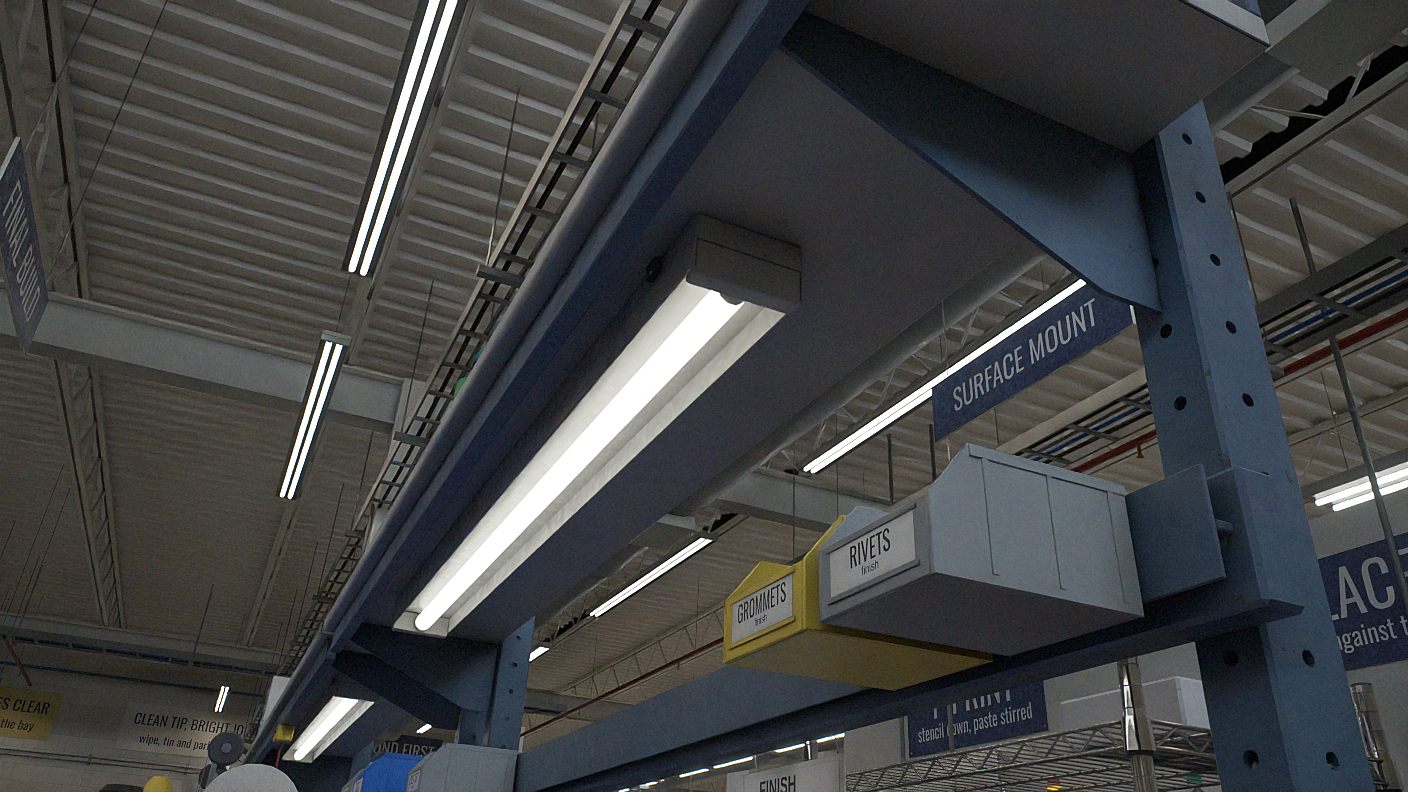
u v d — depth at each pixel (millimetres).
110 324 5812
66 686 13880
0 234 2760
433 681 1903
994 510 518
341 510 9919
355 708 2534
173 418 8255
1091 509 549
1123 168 686
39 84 4963
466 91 4863
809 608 587
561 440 1094
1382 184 5179
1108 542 544
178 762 14079
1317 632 542
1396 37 4317
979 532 507
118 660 14270
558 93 4900
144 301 6724
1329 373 6754
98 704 13954
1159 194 668
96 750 13729
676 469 1207
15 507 10304
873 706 763
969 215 766
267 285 6500
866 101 595
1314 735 508
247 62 4799
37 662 13850
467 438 1096
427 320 6723
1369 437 7612
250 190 5634
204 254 6202
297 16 4543
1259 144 4974
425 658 1914
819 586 577
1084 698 1411
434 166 5416
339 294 6496
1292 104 4732
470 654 1953
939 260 818
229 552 11361
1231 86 2892
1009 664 642
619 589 8507
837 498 6887
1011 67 637
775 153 717
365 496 9654
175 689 14425
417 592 1546
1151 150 684
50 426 8549
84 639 9941
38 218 5073
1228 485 528
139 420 8320
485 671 1952
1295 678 519
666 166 671
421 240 5974
